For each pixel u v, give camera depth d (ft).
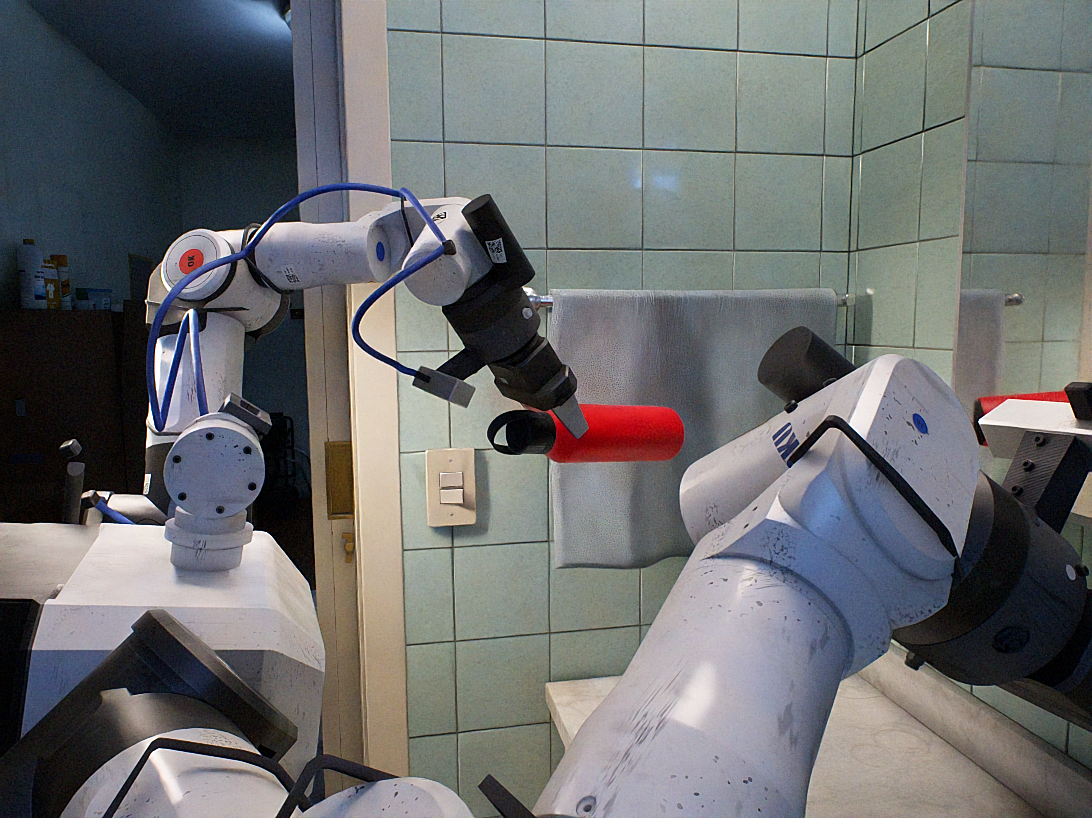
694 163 4.055
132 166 15.820
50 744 1.199
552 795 0.717
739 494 1.164
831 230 4.244
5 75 10.579
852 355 4.280
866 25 4.064
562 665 4.225
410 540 3.987
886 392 0.993
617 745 0.721
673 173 4.039
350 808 0.666
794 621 0.838
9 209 10.572
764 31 4.047
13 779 1.181
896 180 3.866
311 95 4.092
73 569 1.819
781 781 0.716
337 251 2.694
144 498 2.583
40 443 8.438
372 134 3.725
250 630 1.700
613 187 3.986
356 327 2.406
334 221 4.184
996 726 3.231
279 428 20.110
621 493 3.867
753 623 0.825
